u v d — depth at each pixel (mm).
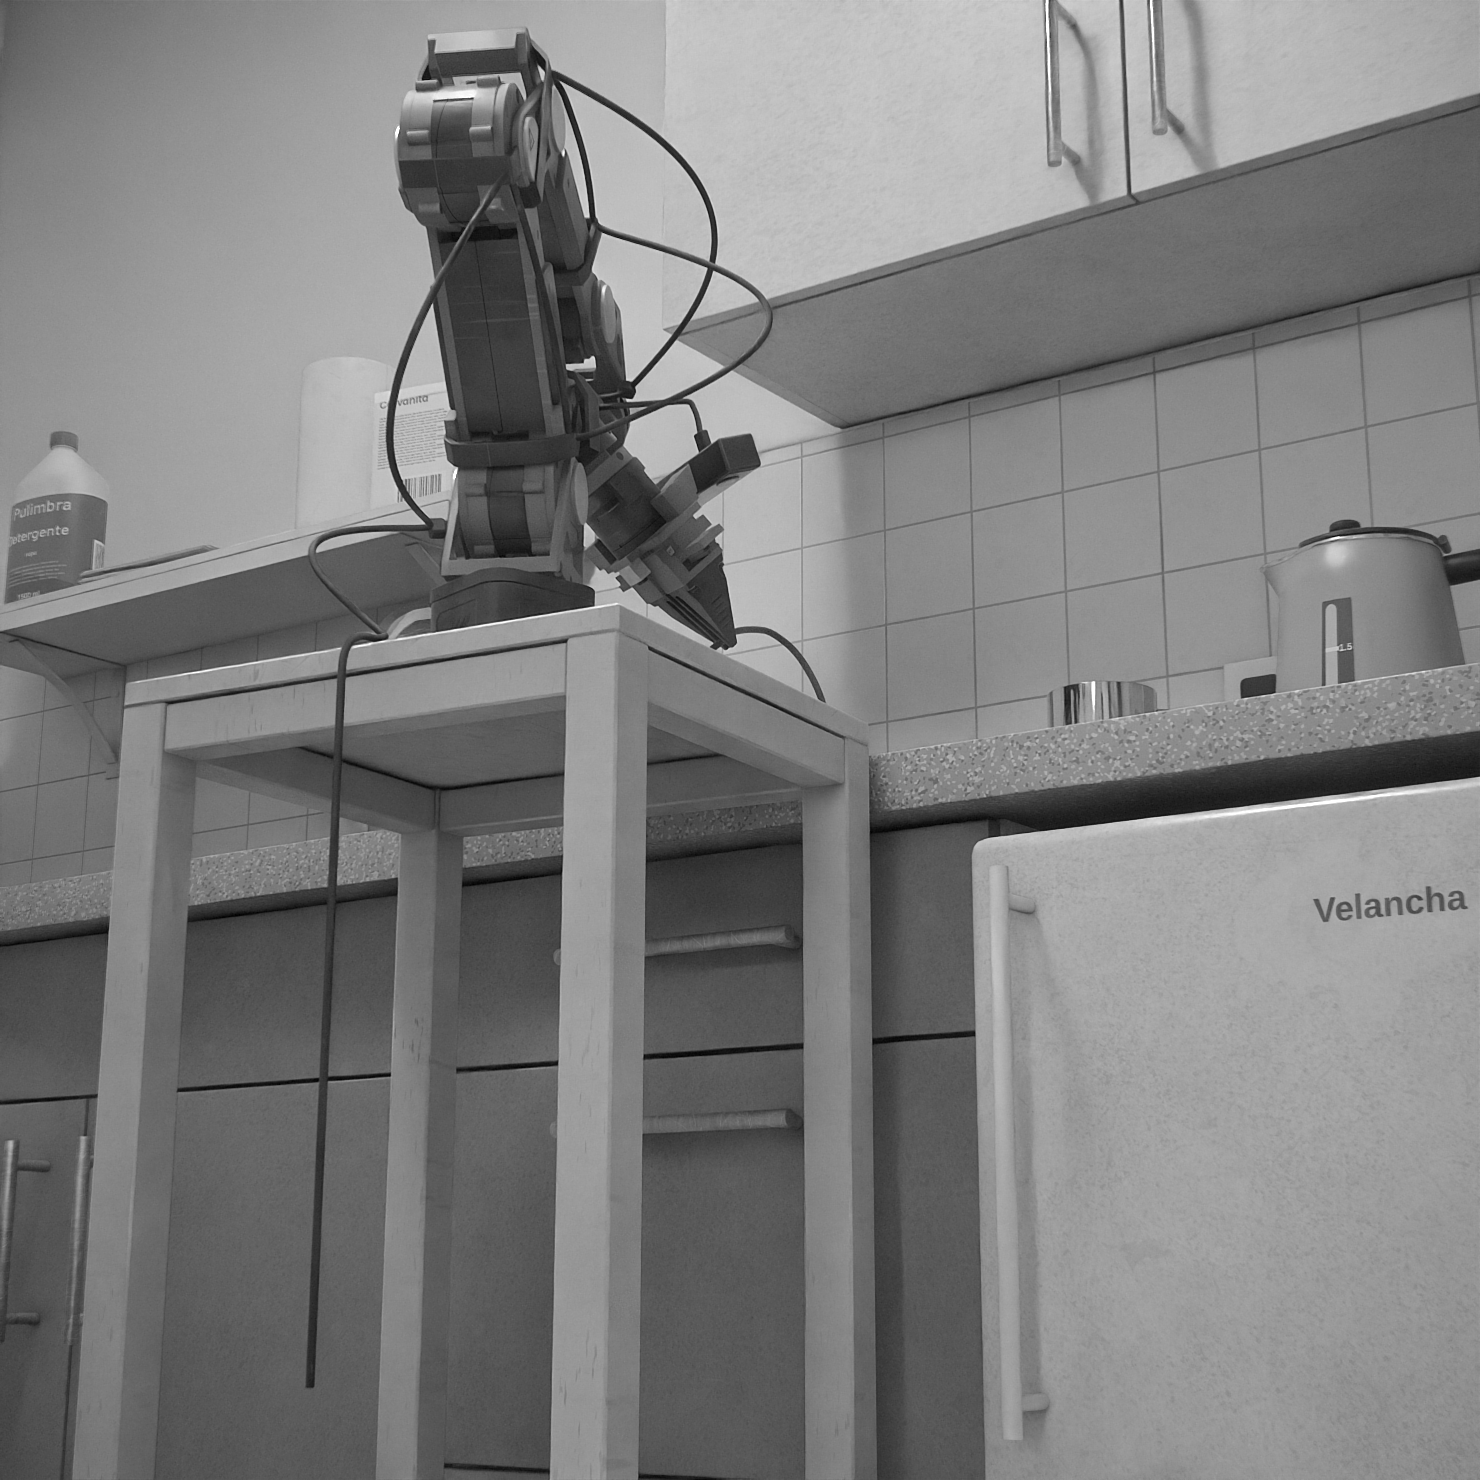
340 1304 1757
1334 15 1793
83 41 3293
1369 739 1334
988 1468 1382
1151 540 2140
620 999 1213
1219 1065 1347
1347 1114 1298
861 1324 1416
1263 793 1461
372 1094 1781
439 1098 1603
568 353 1616
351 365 2555
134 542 3006
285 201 2966
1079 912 1418
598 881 1225
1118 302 2069
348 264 2872
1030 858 1445
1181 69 1863
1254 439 2099
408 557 2517
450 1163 1605
